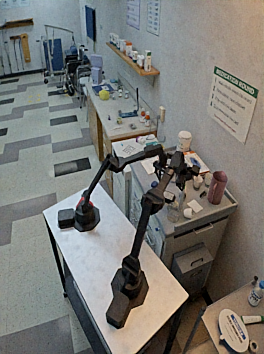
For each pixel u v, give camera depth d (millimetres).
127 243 1355
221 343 1033
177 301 1110
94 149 3908
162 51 2170
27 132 4308
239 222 1499
